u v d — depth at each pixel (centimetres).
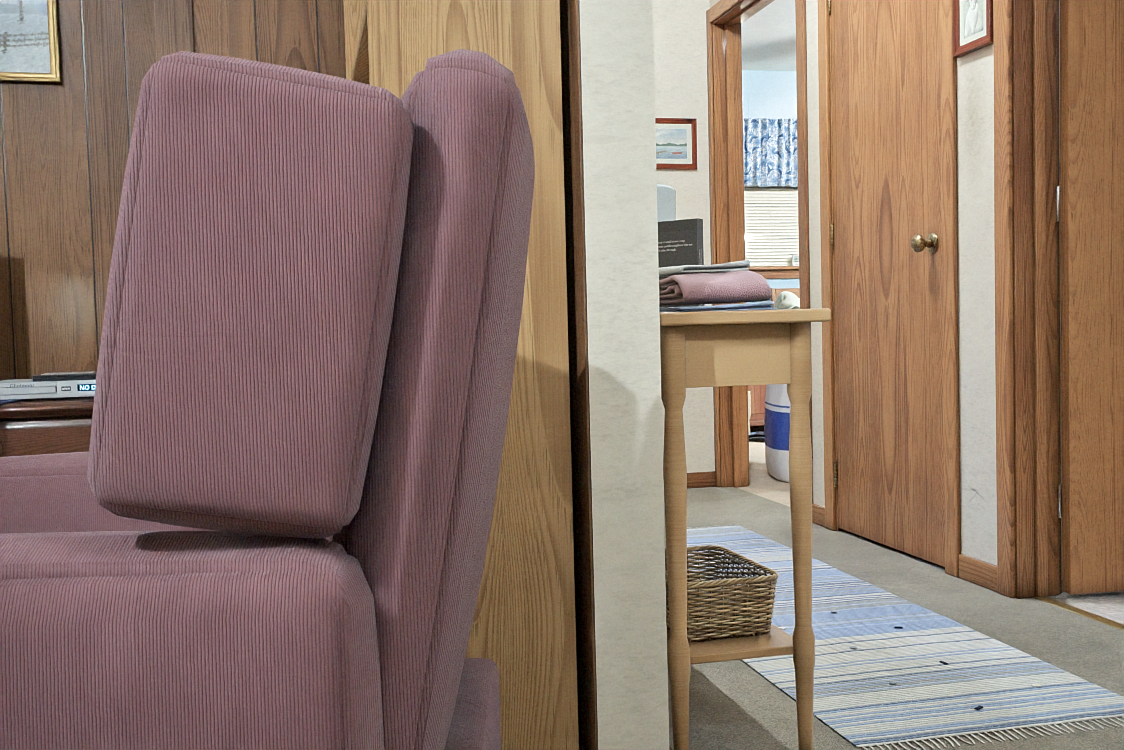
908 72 332.8
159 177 77.1
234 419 78.4
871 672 231.4
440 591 86.6
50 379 256.7
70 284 294.2
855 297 369.2
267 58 236.4
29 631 77.3
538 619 173.4
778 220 772.5
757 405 716.0
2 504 135.8
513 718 173.1
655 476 172.7
